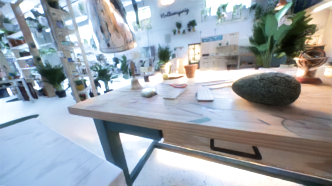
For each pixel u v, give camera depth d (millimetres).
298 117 241
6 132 328
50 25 2187
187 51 7390
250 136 215
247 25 5881
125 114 330
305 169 250
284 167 267
